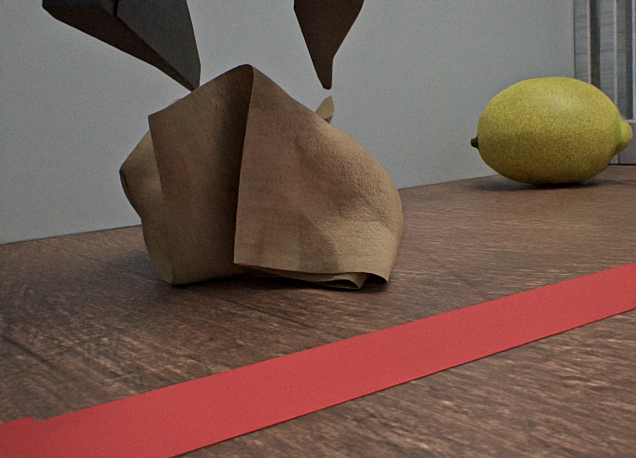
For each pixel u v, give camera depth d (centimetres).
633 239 33.1
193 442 15.2
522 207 44.8
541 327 21.3
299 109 27.4
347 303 25.3
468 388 17.2
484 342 20.3
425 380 17.9
